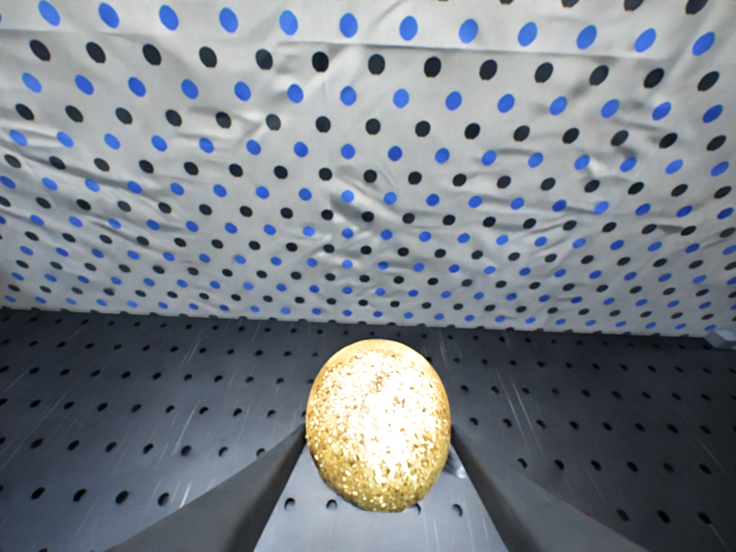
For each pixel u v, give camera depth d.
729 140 0.329
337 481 0.116
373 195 0.383
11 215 0.415
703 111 0.311
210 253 0.452
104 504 0.323
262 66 0.295
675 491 0.353
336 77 0.299
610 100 0.307
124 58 0.293
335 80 0.301
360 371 0.131
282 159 0.355
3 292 0.520
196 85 0.307
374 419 0.117
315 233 0.424
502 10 0.263
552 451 0.385
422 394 0.125
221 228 0.422
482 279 0.474
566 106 0.311
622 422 0.419
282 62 0.292
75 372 0.450
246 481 0.089
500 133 0.330
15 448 0.363
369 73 0.296
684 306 0.504
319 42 0.281
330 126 0.330
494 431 0.403
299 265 0.464
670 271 0.454
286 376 0.458
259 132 0.336
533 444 0.391
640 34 0.271
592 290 0.484
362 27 0.273
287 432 0.392
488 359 0.498
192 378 0.450
